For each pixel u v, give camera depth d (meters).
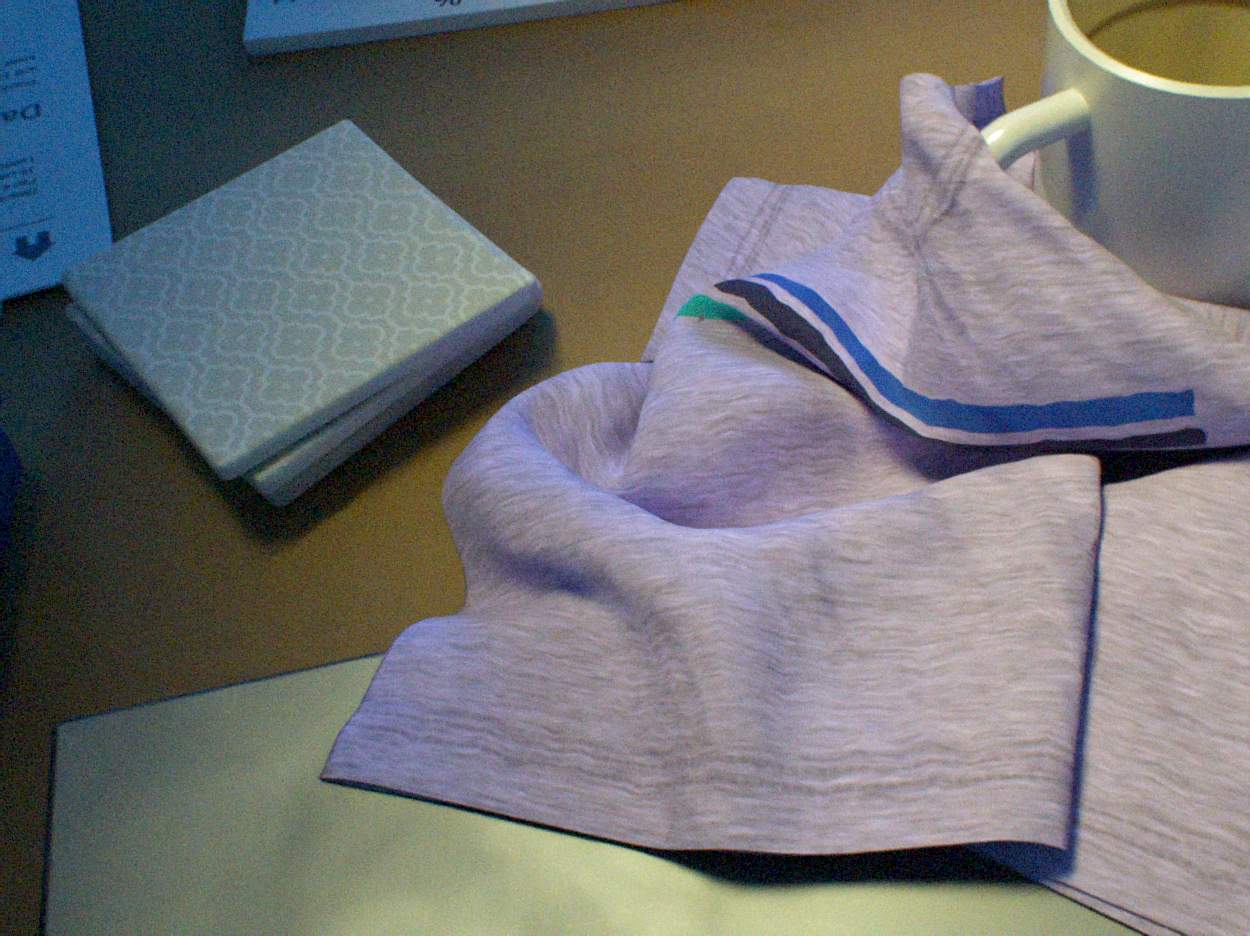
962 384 0.423
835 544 0.388
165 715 0.404
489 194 0.546
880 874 0.357
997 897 0.351
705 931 0.353
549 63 0.585
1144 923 0.342
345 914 0.366
